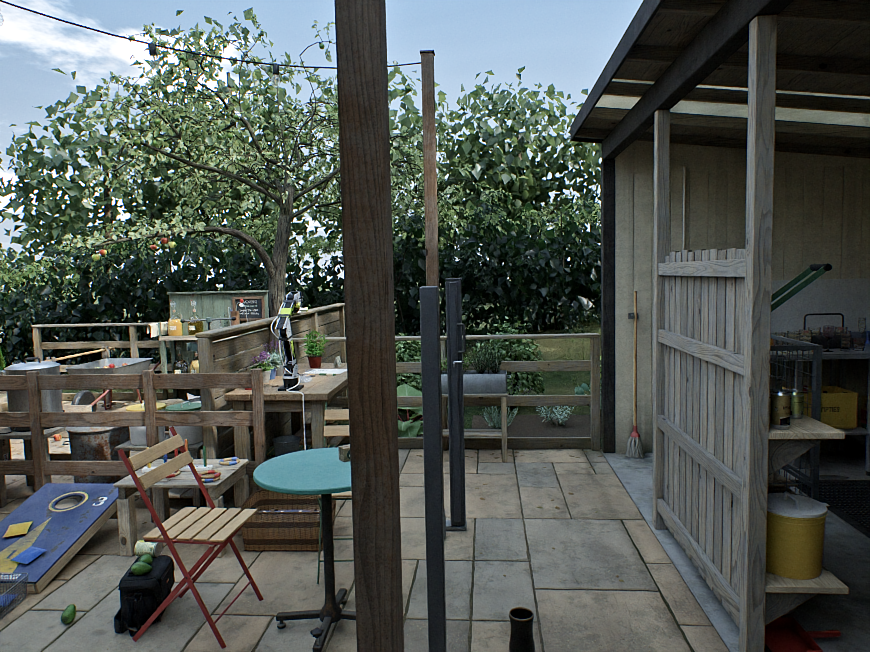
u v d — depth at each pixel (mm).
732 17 2477
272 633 2798
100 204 20167
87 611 3031
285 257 8352
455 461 3806
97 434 4403
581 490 4513
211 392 4102
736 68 3322
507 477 4839
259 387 3960
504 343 7318
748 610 2462
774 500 2617
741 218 5157
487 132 20808
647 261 5247
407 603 3035
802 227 5123
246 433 4217
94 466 4118
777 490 3203
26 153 19691
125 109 8275
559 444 5559
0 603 3007
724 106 4349
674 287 3480
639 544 3612
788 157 5088
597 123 5047
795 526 2470
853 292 5129
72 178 20011
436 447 2178
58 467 4140
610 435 5385
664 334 3571
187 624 2888
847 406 4744
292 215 8543
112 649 2706
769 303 2359
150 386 4020
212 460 3982
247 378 3982
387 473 993
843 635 2678
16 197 21044
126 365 7187
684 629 2752
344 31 942
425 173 3577
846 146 5030
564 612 2915
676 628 2762
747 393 2418
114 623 2827
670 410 3595
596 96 4090
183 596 3146
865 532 3686
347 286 974
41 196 22352
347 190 961
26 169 19303
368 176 957
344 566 3426
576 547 3590
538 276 10150
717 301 2836
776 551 2522
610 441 5389
